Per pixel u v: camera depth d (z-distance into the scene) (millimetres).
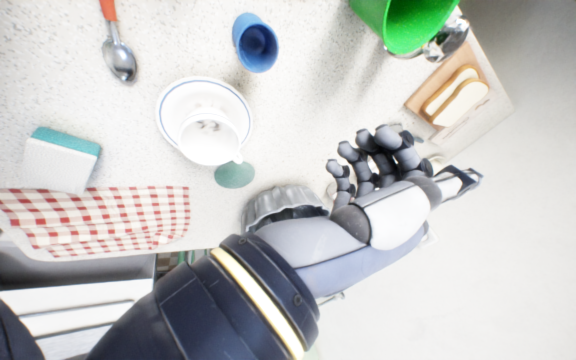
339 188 177
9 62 196
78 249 455
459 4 726
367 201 93
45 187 274
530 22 575
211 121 293
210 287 62
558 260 501
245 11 221
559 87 522
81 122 256
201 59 243
